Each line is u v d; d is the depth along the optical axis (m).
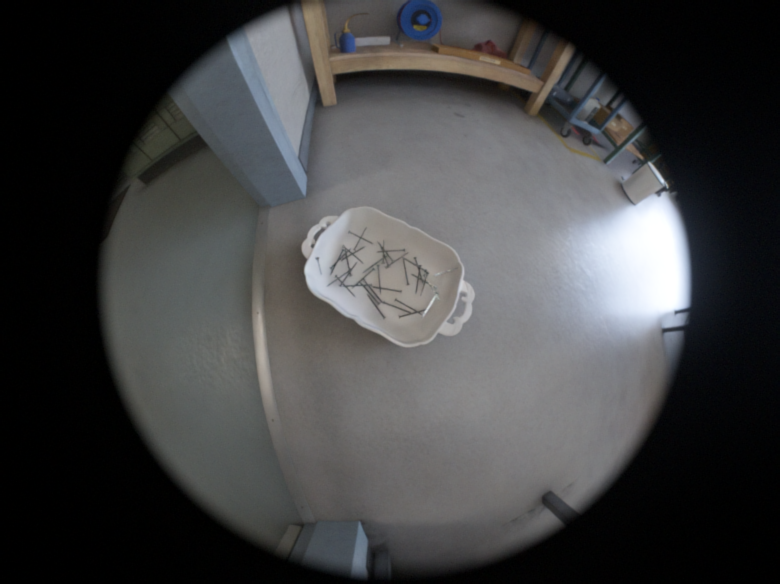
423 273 0.474
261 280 0.460
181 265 0.462
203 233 0.499
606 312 0.473
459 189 0.569
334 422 0.375
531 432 0.369
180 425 0.312
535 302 0.473
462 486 0.328
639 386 0.384
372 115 0.687
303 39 0.463
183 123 0.457
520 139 0.707
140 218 0.525
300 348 0.420
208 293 0.442
